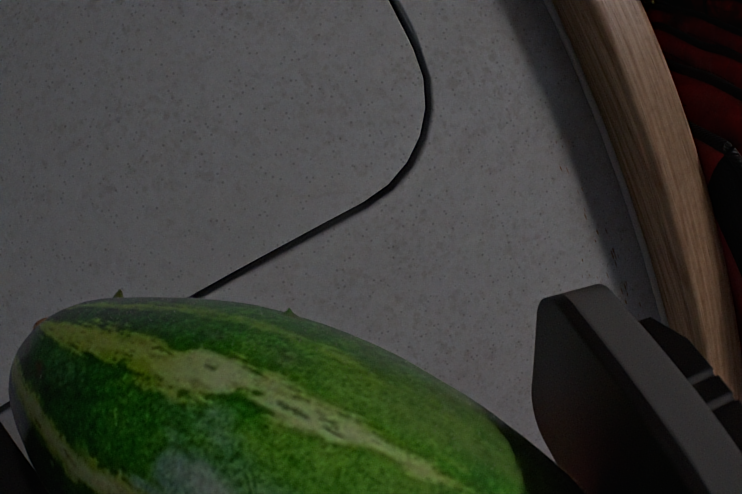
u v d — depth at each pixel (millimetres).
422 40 159
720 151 158
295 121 157
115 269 156
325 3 152
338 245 167
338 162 162
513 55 165
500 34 163
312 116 158
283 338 57
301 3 150
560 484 52
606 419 52
